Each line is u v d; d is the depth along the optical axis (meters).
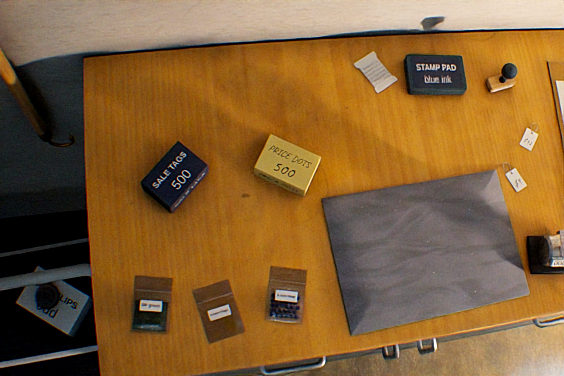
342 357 1.588
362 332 0.932
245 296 0.912
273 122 1.002
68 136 1.220
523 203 1.059
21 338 1.216
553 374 1.917
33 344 1.219
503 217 1.040
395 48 1.093
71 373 1.413
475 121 1.085
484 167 1.063
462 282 0.990
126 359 0.846
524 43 1.158
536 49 1.161
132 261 0.888
